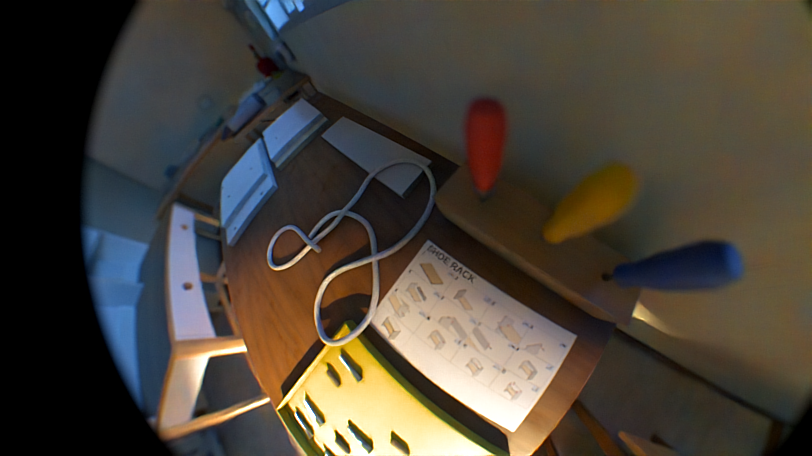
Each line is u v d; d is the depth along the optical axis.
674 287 0.076
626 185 0.068
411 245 0.260
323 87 0.552
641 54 0.070
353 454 0.112
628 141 0.119
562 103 0.135
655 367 0.571
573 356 0.177
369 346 0.187
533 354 0.184
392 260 0.250
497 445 0.129
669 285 0.079
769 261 0.062
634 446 0.207
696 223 0.113
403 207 0.289
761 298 0.077
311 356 0.180
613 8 0.060
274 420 0.448
